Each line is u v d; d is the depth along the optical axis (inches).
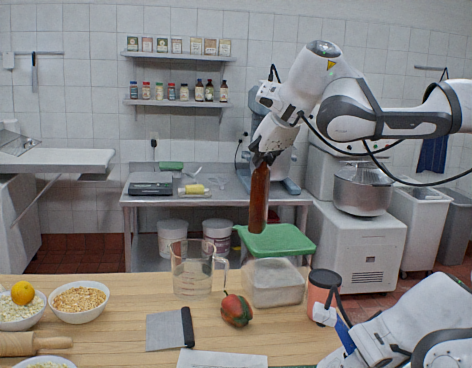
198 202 103.99
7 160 98.68
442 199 120.22
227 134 129.75
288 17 122.52
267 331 40.67
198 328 40.59
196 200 103.89
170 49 119.81
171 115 125.31
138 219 133.08
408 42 130.65
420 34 130.50
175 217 134.95
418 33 130.30
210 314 43.01
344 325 25.39
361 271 108.54
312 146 129.50
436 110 29.02
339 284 40.83
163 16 116.85
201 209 135.71
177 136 127.37
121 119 123.18
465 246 132.49
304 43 125.54
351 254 106.50
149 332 39.38
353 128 29.80
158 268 111.00
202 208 135.58
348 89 30.60
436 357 18.64
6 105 116.48
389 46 130.02
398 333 23.22
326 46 31.11
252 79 126.08
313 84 31.73
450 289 22.21
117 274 50.18
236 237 133.82
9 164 94.73
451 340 18.76
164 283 48.67
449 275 22.96
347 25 125.99
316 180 125.20
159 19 116.91
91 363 34.67
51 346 34.69
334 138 30.87
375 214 107.22
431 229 118.14
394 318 23.85
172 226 116.18
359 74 32.30
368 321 24.32
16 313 37.68
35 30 112.05
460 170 146.45
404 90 135.15
